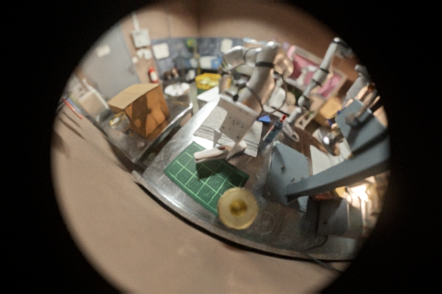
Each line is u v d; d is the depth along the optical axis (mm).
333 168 136
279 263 138
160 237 100
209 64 2290
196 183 305
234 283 61
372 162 53
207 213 263
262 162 363
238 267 101
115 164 246
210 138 398
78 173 60
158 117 443
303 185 219
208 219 254
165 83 1977
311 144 447
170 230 138
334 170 132
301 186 226
